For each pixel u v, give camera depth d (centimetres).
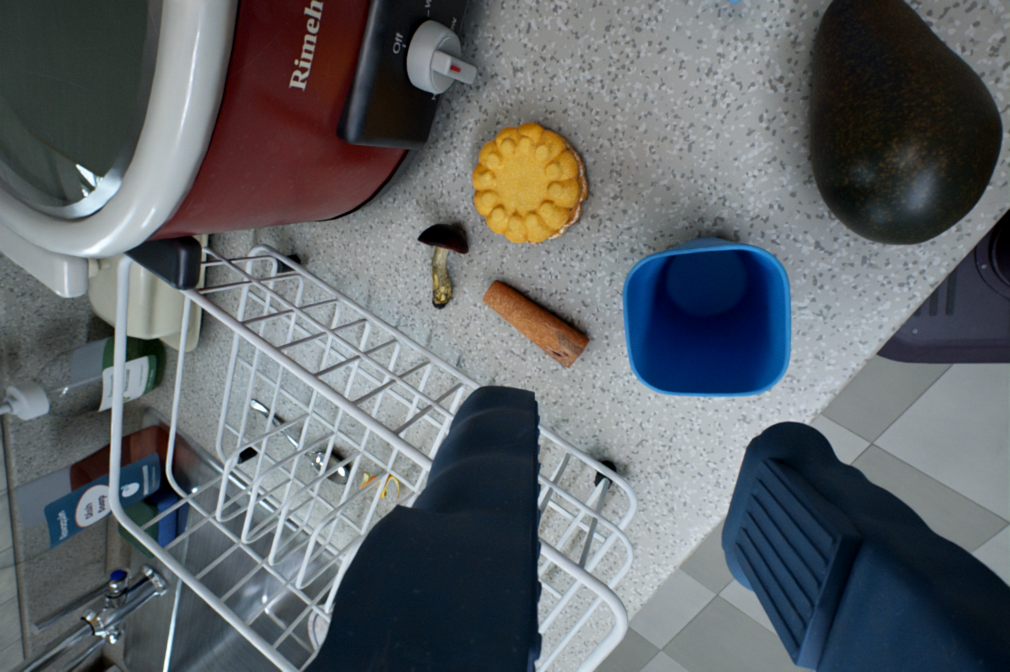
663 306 27.6
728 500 31.6
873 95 18.6
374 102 23.2
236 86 17.8
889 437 107.3
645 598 36.4
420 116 27.1
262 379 47.1
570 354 30.8
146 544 40.7
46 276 22.8
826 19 21.2
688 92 26.0
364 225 37.0
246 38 17.1
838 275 25.7
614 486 34.8
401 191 34.9
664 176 27.7
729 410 30.0
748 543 12.1
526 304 31.9
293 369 27.2
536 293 32.9
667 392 20.9
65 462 58.2
